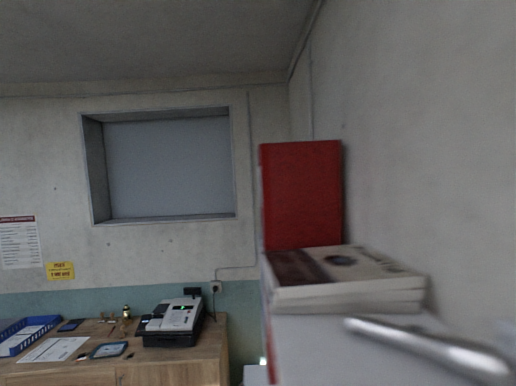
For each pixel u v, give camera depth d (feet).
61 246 6.123
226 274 6.166
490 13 1.072
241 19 3.778
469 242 1.196
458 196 1.240
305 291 1.368
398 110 1.677
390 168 1.805
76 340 5.432
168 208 6.884
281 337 1.259
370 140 2.073
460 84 1.206
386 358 1.087
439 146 1.342
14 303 6.276
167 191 6.837
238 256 6.117
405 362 1.063
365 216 2.237
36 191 5.990
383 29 1.816
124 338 5.387
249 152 5.801
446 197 1.313
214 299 6.234
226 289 6.205
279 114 5.768
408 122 1.582
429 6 1.388
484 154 1.102
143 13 3.549
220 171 6.772
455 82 1.232
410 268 1.519
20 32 3.932
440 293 1.395
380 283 1.393
